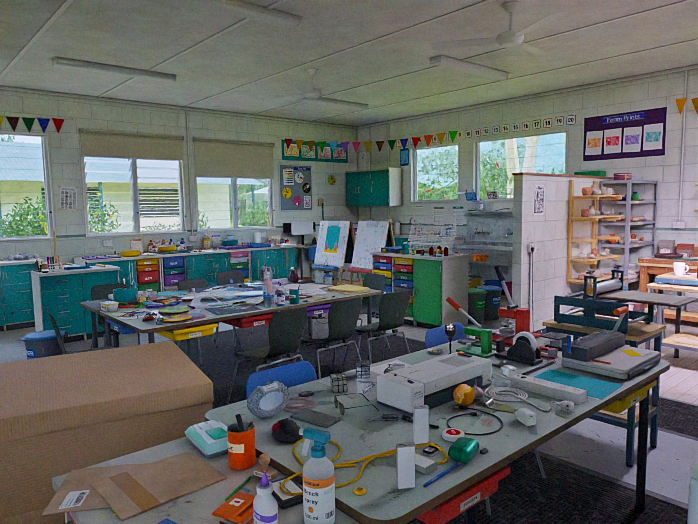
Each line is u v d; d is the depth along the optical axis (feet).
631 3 13.605
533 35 16.068
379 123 32.218
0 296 20.310
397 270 20.631
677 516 7.767
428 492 4.329
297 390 6.781
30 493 7.544
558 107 23.941
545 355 8.085
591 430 10.727
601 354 7.576
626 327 9.061
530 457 9.645
